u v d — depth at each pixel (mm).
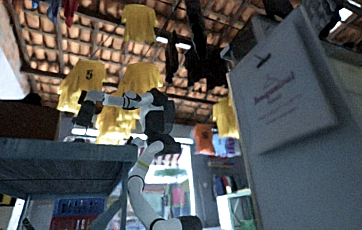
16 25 3429
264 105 759
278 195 693
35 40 3760
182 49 4339
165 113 1742
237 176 6946
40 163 1026
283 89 689
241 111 920
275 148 699
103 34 3781
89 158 812
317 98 579
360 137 505
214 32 4024
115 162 1102
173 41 2627
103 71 3180
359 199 495
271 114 723
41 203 4475
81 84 2947
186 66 3034
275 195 704
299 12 702
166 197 7053
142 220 1378
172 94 5323
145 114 1686
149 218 1396
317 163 588
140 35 2184
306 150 621
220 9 3685
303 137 609
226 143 6155
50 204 4574
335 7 1692
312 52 640
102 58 4264
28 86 4616
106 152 847
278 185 698
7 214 3334
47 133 836
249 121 824
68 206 2117
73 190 1935
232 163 6802
